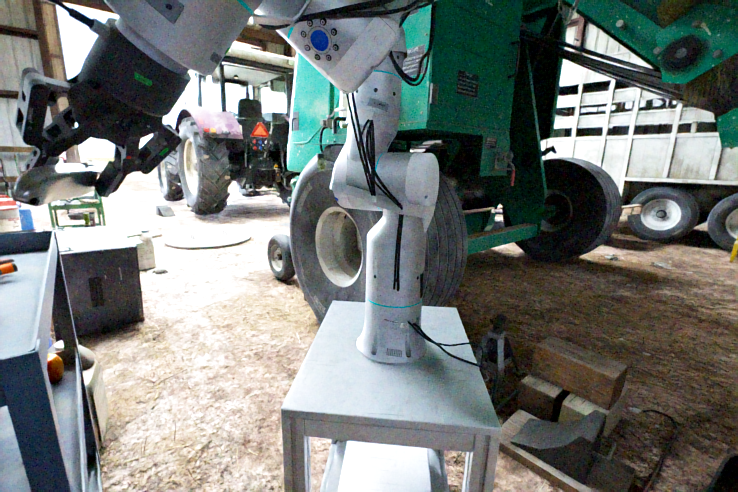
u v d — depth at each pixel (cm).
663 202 478.6
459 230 176.5
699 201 465.3
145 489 109.1
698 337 213.8
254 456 122.6
